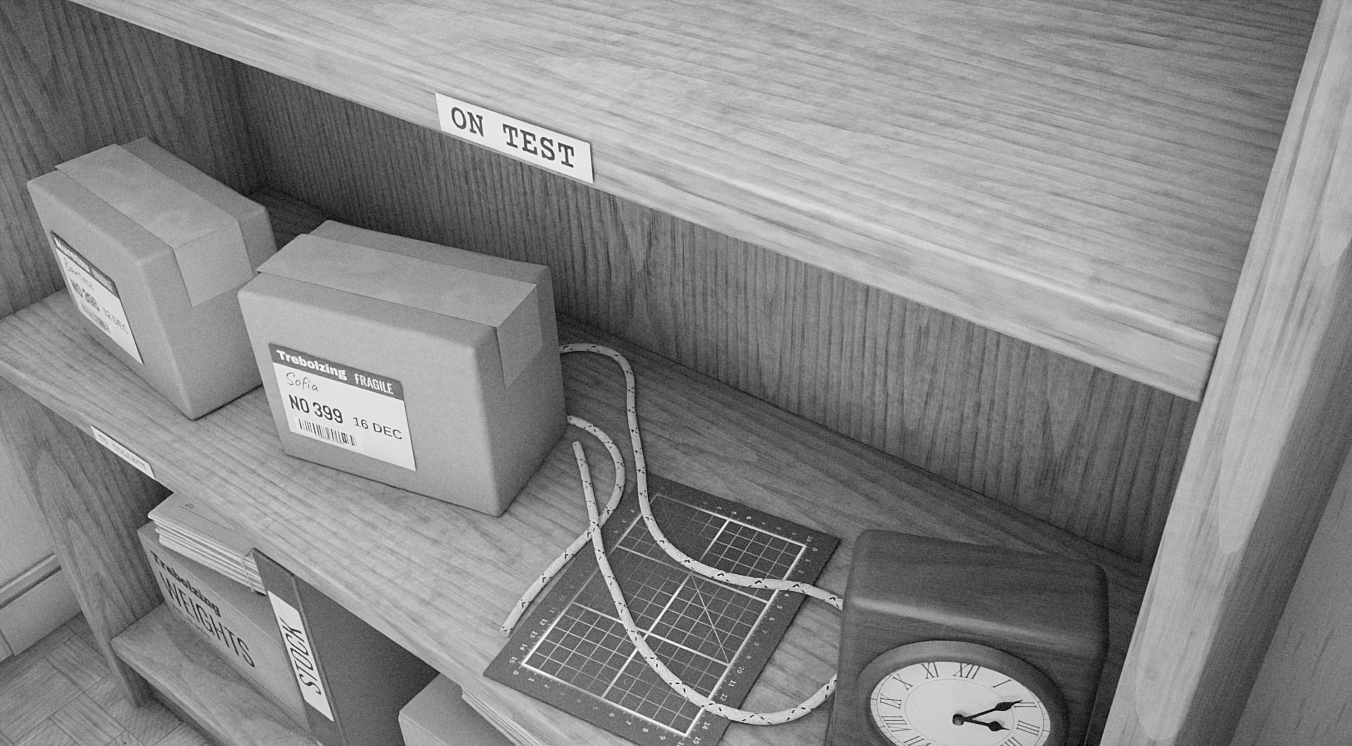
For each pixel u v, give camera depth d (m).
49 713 1.210
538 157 0.405
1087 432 0.682
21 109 0.908
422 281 0.729
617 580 0.706
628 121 0.391
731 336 0.825
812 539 0.725
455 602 0.701
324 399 0.753
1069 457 0.698
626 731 0.623
